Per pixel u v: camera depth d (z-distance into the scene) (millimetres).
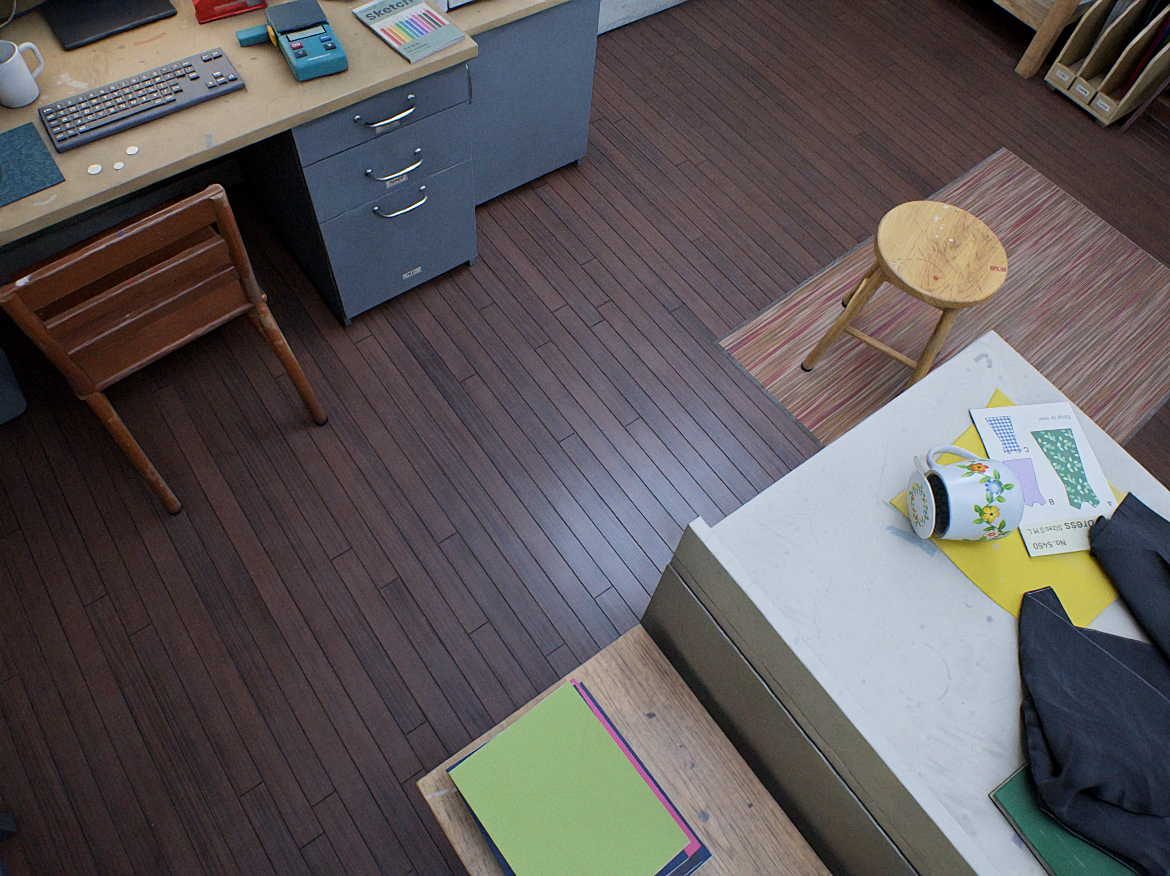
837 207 2586
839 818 916
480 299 2302
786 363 2258
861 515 987
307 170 1721
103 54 1614
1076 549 977
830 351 2290
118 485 1947
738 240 2483
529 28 2018
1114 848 786
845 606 928
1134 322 2431
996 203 2643
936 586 948
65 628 1770
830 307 2370
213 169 2365
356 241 1972
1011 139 2823
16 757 1633
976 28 3146
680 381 2211
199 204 1377
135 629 1781
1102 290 2486
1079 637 918
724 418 2162
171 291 1695
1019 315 2409
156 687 1724
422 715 1737
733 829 995
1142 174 2787
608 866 887
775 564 948
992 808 829
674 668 1090
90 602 1803
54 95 1546
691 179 2600
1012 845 812
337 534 1926
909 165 2711
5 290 1251
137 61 1609
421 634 1824
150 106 1519
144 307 1508
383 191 1902
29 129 1492
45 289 1295
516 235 2430
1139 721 866
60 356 1429
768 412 2181
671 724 1052
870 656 901
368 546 1917
